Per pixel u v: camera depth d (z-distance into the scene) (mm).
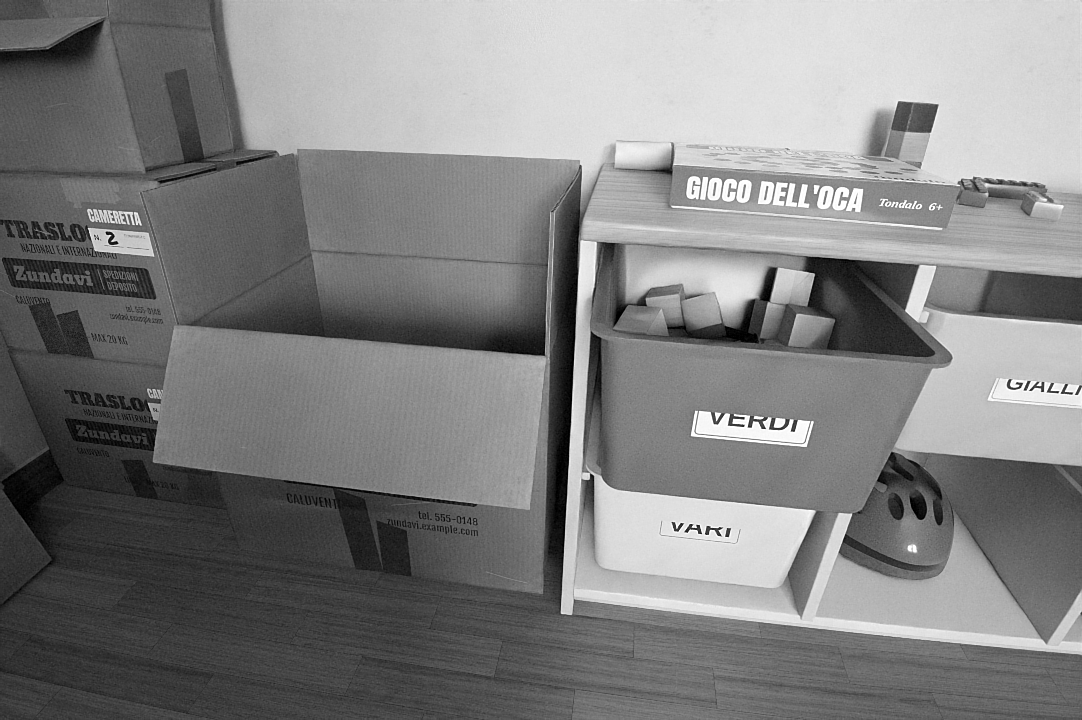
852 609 831
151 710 713
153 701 724
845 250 567
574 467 744
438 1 913
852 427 532
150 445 1005
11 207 826
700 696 758
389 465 714
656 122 951
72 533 980
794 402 527
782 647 827
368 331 1166
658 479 596
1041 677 781
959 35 834
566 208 746
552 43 919
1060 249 561
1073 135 869
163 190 731
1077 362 601
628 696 757
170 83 827
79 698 720
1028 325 589
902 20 837
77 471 1066
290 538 929
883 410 518
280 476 727
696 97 926
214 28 976
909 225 617
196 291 805
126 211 795
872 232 590
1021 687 768
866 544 876
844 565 908
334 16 944
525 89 956
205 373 757
